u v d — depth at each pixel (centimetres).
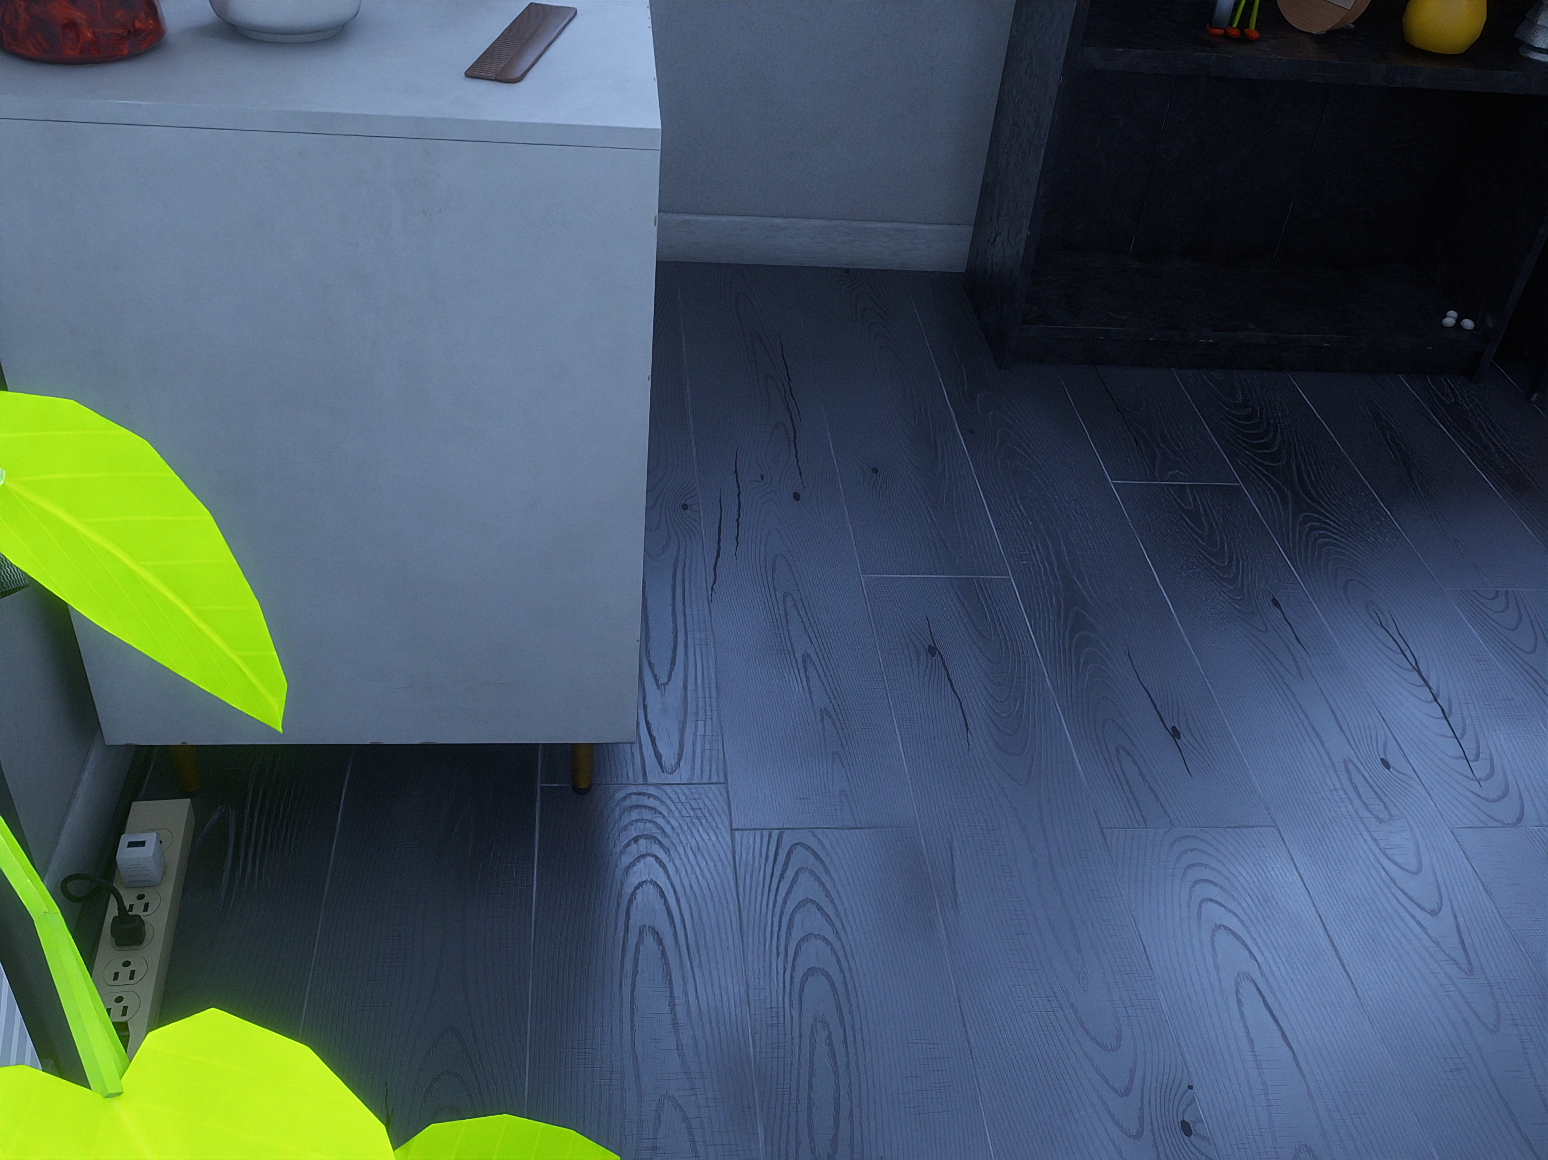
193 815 139.3
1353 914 143.8
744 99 227.1
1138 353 226.2
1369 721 166.7
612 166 102.4
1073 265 237.2
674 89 225.0
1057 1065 127.3
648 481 191.5
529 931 133.4
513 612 126.8
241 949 129.2
